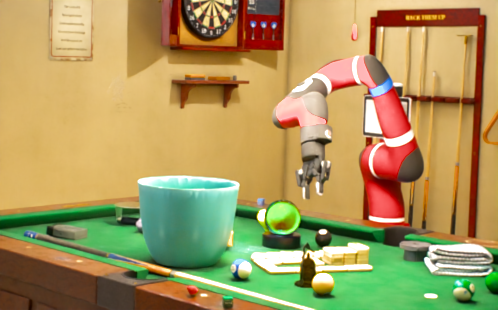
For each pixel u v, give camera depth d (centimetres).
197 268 282.0
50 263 264.4
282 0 605.6
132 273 255.6
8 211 349.0
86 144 525.7
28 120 498.7
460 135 539.2
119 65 537.6
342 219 351.9
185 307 225.9
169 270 268.4
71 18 512.3
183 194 273.4
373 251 315.4
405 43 569.8
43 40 501.5
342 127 605.2
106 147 535.4
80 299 255.4
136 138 550.0
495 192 531.4
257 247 316.7
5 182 491.8
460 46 543.8
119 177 543.4
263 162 625.8
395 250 318.1
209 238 278.0
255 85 615.3
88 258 270.8
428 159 553.2
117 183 542.7
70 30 512.4
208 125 588.9
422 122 563.3
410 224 561.0
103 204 372.1
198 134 583.6
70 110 516.7
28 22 494.4
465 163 544.0
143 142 553.8
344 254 291.4
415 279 275.4
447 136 551.7
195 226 275.4
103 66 529.9
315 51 618.5
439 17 551.4
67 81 513.9
